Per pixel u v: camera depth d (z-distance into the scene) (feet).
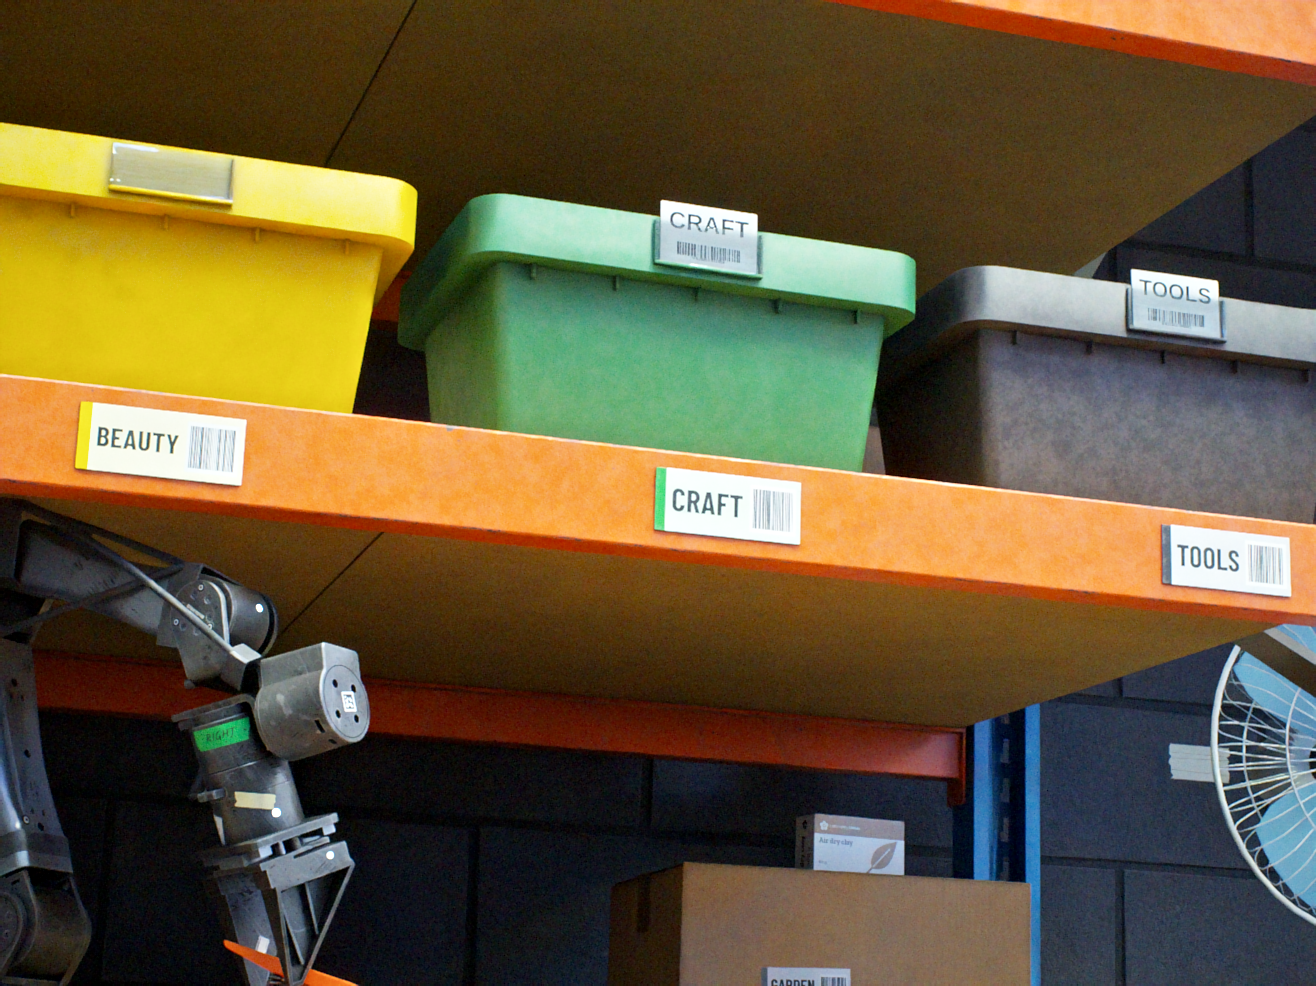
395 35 7.933
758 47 7.885
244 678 6.111
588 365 6.859
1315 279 12.327
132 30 7.916
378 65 8.117
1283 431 7.489
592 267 6.837
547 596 8.066
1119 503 6.877
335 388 6.644
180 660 9.443
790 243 7.021
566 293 6.862
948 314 7.274
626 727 9.998
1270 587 6.956
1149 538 6.879
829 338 7.094
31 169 6.403
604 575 7.728
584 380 6.851
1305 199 12.413
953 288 7.261
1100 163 8.727
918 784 11.098
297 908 6.003
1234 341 7.392
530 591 7.999
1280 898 9.681
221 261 6.592
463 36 7.878
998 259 9.716
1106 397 7.330
